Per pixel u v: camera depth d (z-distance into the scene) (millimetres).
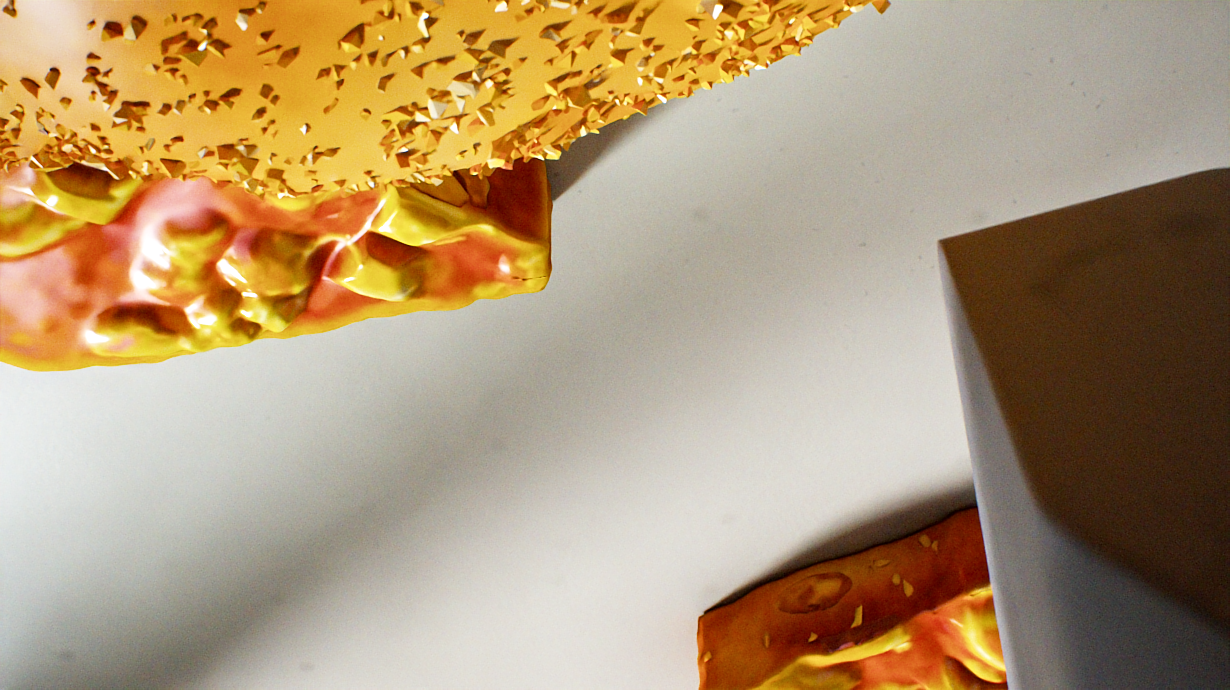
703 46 106
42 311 171
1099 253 89
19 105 107
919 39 169
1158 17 169
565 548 206
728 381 193
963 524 204
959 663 208
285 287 170
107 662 214
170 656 214
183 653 214
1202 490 71
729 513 204
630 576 210
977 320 87
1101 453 75
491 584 209
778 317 188
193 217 166
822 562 209
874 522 206
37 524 200
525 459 198
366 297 172
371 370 190
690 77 110
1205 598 66
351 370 189
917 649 206
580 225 180
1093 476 74
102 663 214
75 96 102
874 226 182
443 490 200
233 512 201
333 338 187
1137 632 70
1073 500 73
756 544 207
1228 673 65
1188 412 76
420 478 199
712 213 180
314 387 191
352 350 188
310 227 167
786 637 208
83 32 97
